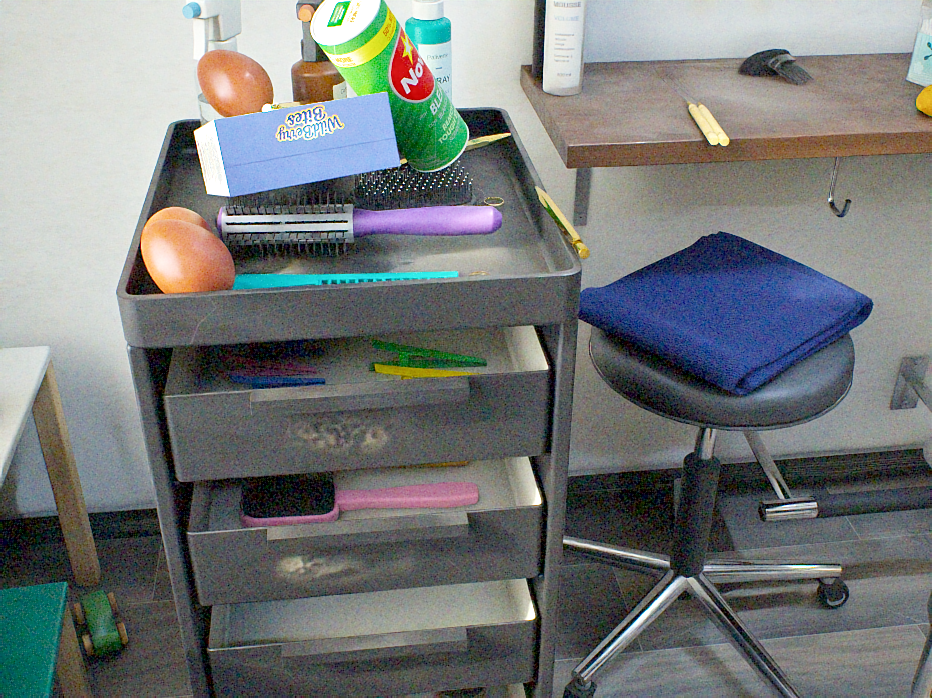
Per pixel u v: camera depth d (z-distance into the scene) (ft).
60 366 5.455
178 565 3.108
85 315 5.324
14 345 5.360
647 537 6.067
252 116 2.713
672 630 5.461
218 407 2.852
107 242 5.138
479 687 3.897
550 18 4.410
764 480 6.427
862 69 4.902
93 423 5.657
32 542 5.974
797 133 4.174
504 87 4.989
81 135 4.853
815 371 4.243
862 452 6.407
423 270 2.988
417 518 3.123
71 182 4.961
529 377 2.929
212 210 3.332
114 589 5.697
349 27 2.877
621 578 5.784
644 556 5.361
